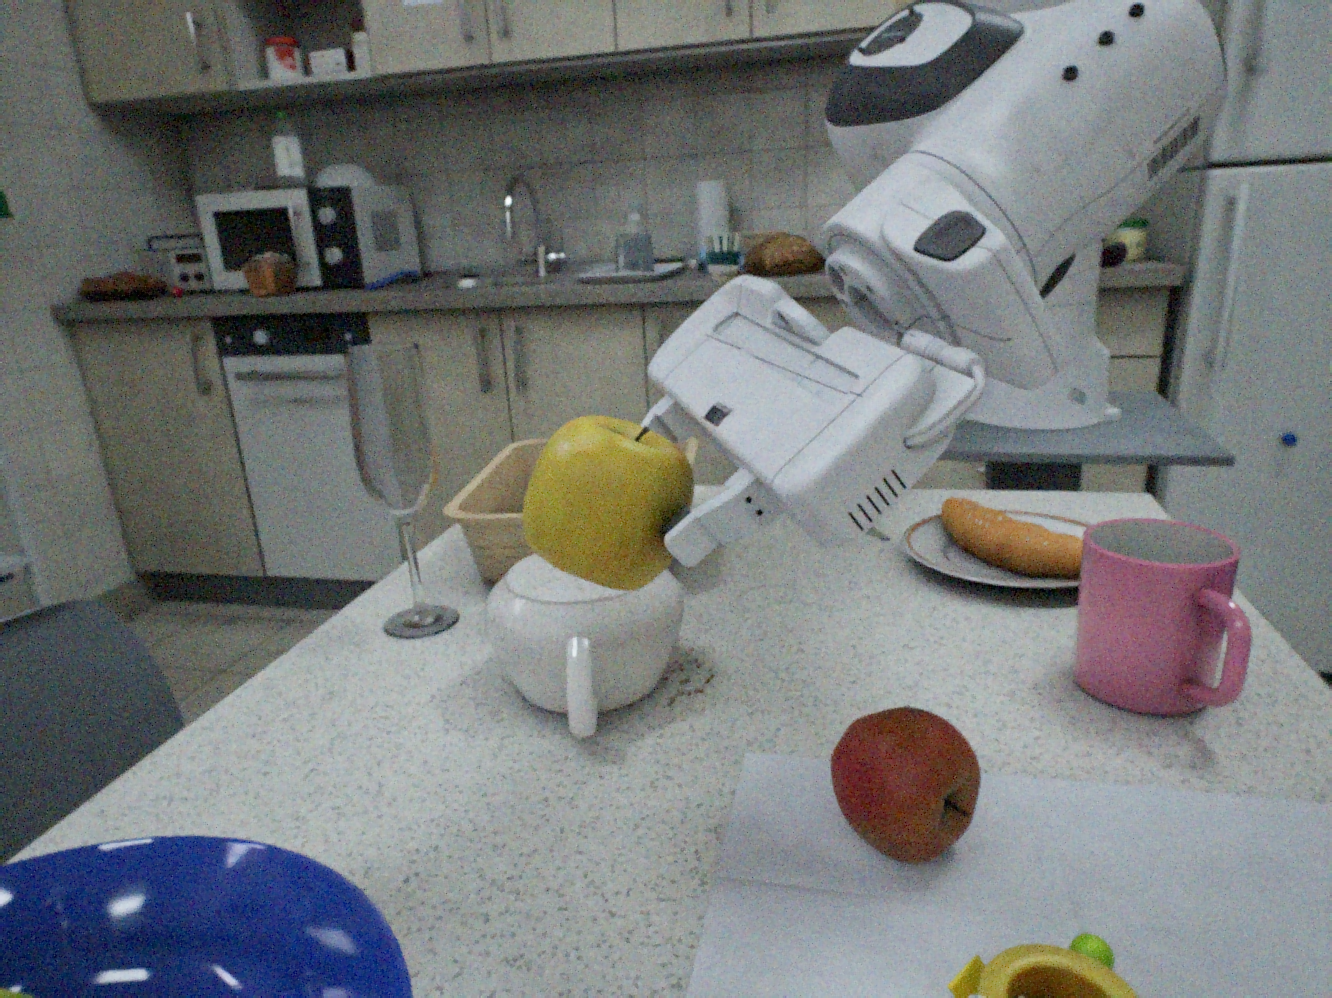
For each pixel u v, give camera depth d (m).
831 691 0.566
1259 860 0.404
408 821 0.463
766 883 0.406
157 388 2.406
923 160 0.375
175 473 2.482
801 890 0.401
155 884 0.338
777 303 0.402
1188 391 1.783
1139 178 0.372
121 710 0.695
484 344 2.152
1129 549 0.564
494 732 0.540
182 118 2.749
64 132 2.388
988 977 0.307
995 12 0.405
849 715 0.538
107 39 2.375
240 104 2.608
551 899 0.405
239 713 0.577
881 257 0.370
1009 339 0.332
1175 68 0.359
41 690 0.643
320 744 0.537
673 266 2.381
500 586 0.567
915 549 0.749
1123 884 0.394
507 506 0.879
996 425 1.061
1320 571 1.835
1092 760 0.483
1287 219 1.653
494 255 2.663
